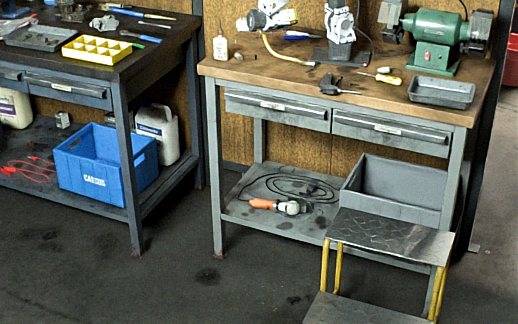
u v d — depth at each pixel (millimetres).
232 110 2604
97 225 3227
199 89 3224
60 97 2747
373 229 2439
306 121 2493
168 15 3024
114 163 3288
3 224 3233
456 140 2283
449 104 2240
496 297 2806
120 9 3044
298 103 2467
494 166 3637
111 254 3052
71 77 2667
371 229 2439
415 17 2422
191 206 3351
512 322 2685
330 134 3052
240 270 2963
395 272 2945
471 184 2886
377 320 2388
